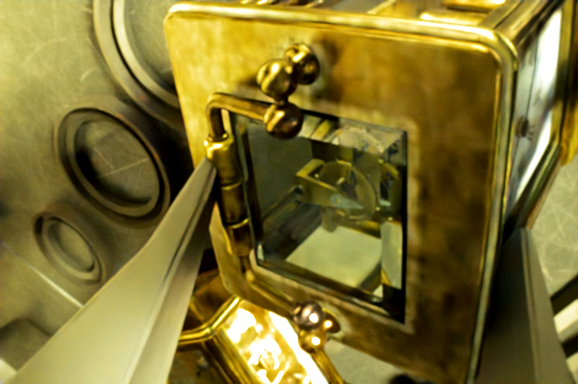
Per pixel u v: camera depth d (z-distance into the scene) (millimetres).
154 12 256
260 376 319
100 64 289
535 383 94
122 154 321
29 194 390
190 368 315
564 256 233
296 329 313
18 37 306
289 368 322
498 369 109
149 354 95
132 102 295
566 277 238
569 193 216
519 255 113
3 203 416
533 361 97
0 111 352
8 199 409
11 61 320
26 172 377
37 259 439
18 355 480
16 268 468
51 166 359
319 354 316
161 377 118
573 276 236
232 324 299
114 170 332
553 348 98
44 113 332
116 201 341
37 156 360
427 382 317
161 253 98
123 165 326
